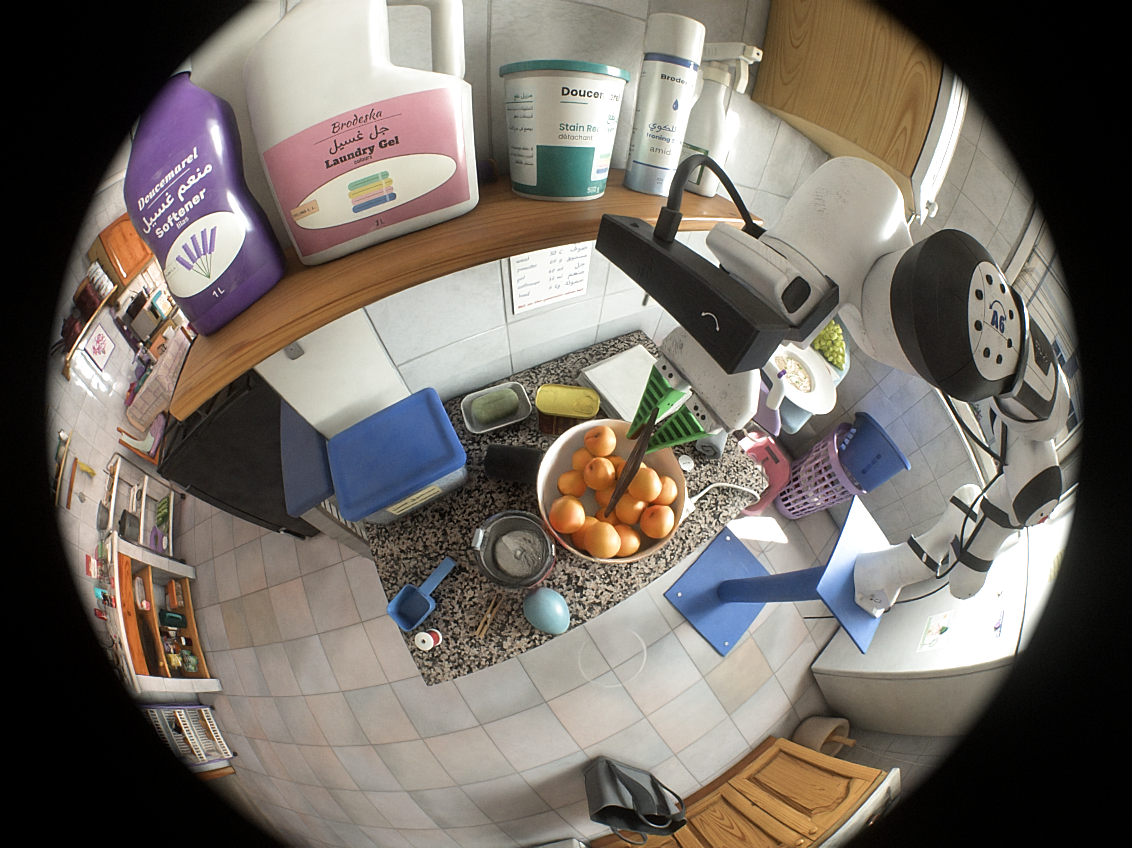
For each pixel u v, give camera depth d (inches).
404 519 17.05
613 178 11.15
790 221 5.73
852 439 33.01
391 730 25.45
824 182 4.45
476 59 5.54
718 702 31.61
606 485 15.83
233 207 3.20
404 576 15.08
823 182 4.48
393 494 13.54
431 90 3.80
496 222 7.37
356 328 13.35
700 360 8.83
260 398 21.18
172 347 34.15
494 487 18.78
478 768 23.69
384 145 4.47
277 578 36.77
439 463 14.69
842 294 5.49
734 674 34.56
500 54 5.65
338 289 5.60
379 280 5.98
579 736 29.34
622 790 16.97
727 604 42.08
